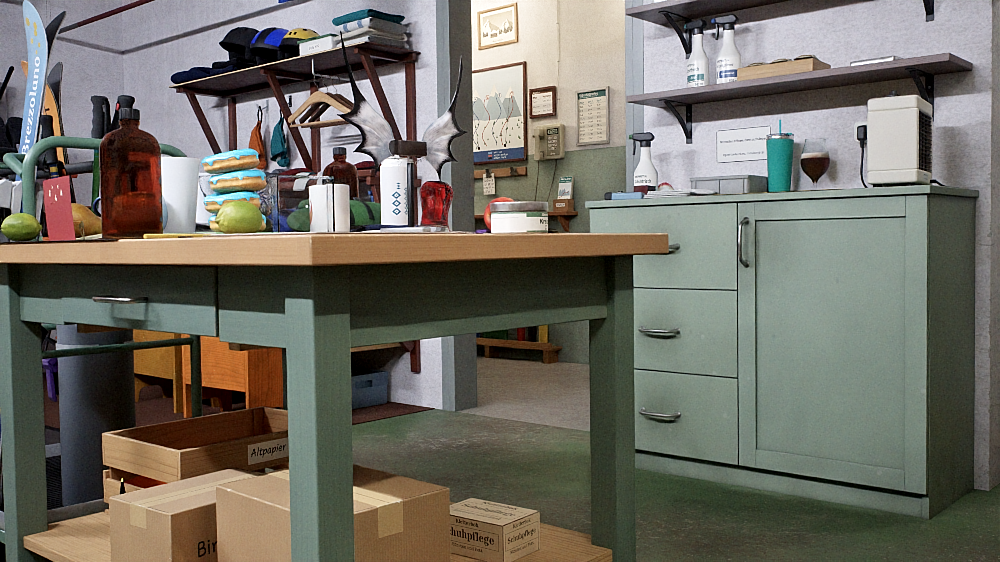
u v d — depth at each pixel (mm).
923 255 2469
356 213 2070
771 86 3007
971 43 2770
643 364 3053
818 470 2680
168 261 1340
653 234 1685
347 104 4327
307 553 1218
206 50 5438
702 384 2914
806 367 2700
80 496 2184
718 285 2864
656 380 3023
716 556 2244
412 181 1728
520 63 6006
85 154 5906
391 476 1578
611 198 3154
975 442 2806
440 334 1385
